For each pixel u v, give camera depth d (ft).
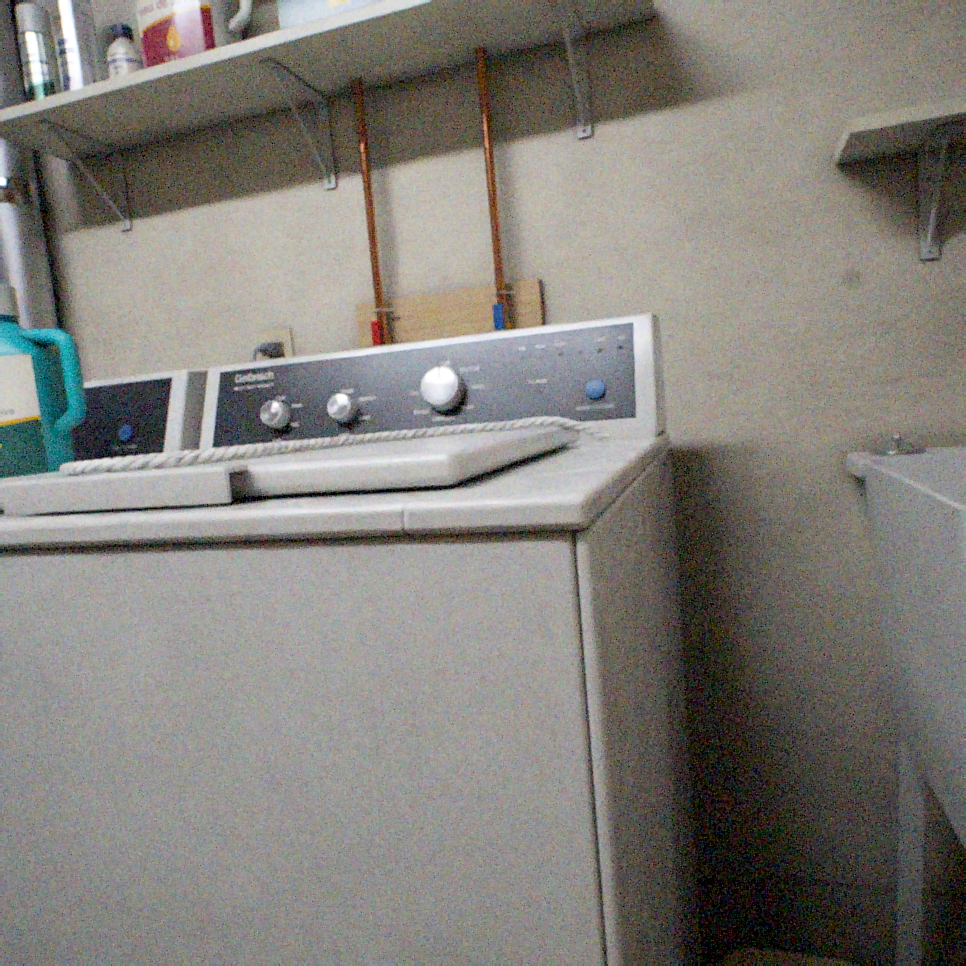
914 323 3.484
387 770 1.469
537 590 1.324
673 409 3.870
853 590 3.718
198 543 1.547
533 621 1.334
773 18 3.498
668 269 3.787
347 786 1.504
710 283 3.735
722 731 4.012
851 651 3.758
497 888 1.428
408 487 1.572
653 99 3.704
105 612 1.640
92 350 4.974
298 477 1.625
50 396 3.153
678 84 3.660
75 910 1.792
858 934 3.932
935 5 3.298
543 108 3.873
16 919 1.861
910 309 3.482
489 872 1.429
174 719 1.619
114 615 1.633
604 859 1.353
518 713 1.367
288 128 4.328
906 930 3.328
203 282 4.640
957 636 2.043
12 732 1.778
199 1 3.849
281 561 1.481
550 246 3.955
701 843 4.130
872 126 3.036
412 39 3.643
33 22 4.340
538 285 3.950
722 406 3.794
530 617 1.335
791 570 3.796
